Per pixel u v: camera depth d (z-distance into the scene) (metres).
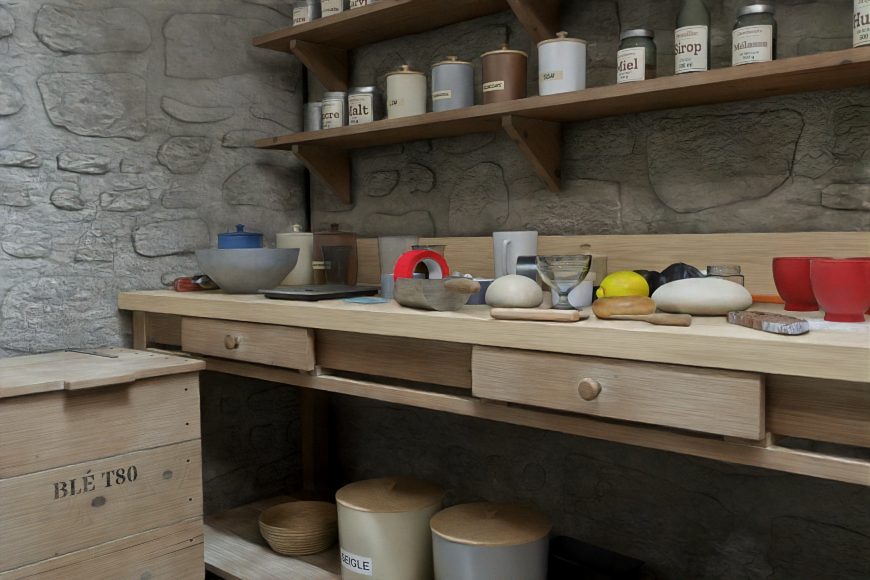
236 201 2.608
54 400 1.675
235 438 2.626
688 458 1.917
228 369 1.987
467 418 2.370
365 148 2.603
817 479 1.732
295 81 2.766
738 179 1.805
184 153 2.465
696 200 1.875
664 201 1.925
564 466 2.161
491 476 2.327
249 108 2.636
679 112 1.897
